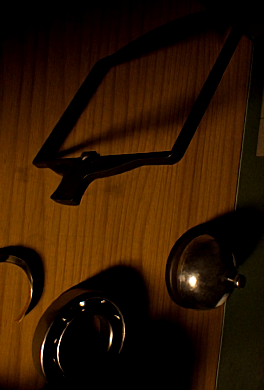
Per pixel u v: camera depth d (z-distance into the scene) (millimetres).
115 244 323
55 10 273
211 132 407
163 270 366
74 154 290
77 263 297
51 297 283
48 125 274
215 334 430
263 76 473
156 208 355
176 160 155
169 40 236
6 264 258
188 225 389
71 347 298
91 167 200
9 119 254
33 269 272
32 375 275
